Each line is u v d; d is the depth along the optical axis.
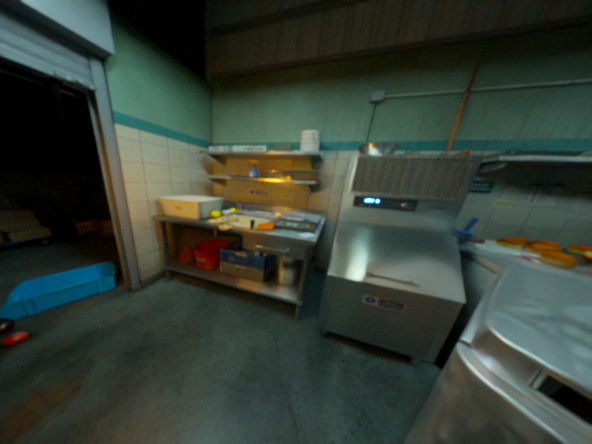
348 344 0.989
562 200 1.093
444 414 0.319
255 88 1.511
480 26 1.049
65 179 2.391
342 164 1.442
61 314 1.075
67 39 0.811
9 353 0.834
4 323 0.923
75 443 0.572
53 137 2.228
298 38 1.367
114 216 1.177
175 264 1.463
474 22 1.053
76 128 2.388
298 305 1.105
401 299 0.806
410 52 1.145
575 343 0.270
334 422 0.660
